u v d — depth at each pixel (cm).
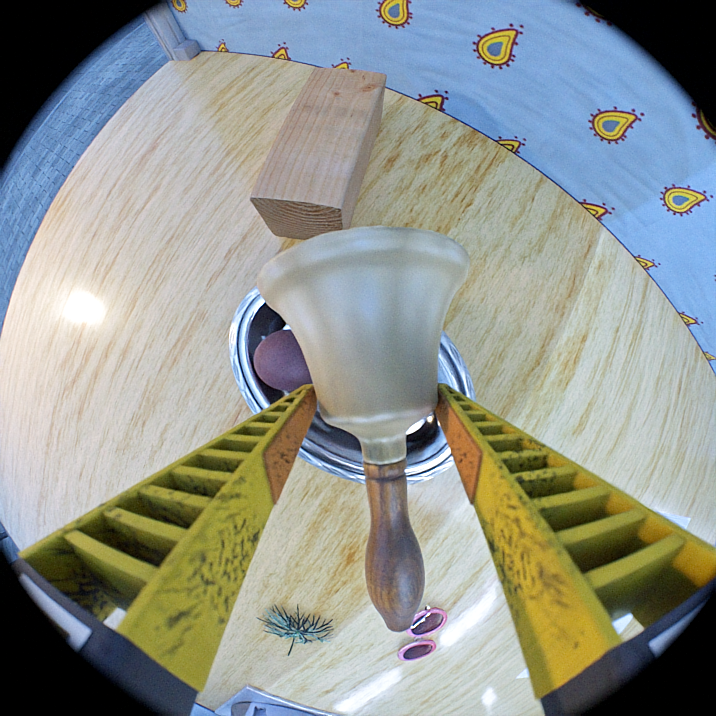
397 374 8.7
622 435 32.2
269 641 30.1
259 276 9.0
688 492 32.9
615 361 32.3
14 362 29.1
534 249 32.1
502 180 32.2
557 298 32.1
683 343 33.0
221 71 31.2
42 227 29.7
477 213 31.9
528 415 31.7
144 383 30.3
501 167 32.2
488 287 31.8
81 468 29.6
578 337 32.1
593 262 32.4
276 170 22.3
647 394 32.5
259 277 9.1
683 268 25.8
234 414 30.7
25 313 29.4
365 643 30.6
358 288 8.0
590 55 12.4
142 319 30.4
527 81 20.3
